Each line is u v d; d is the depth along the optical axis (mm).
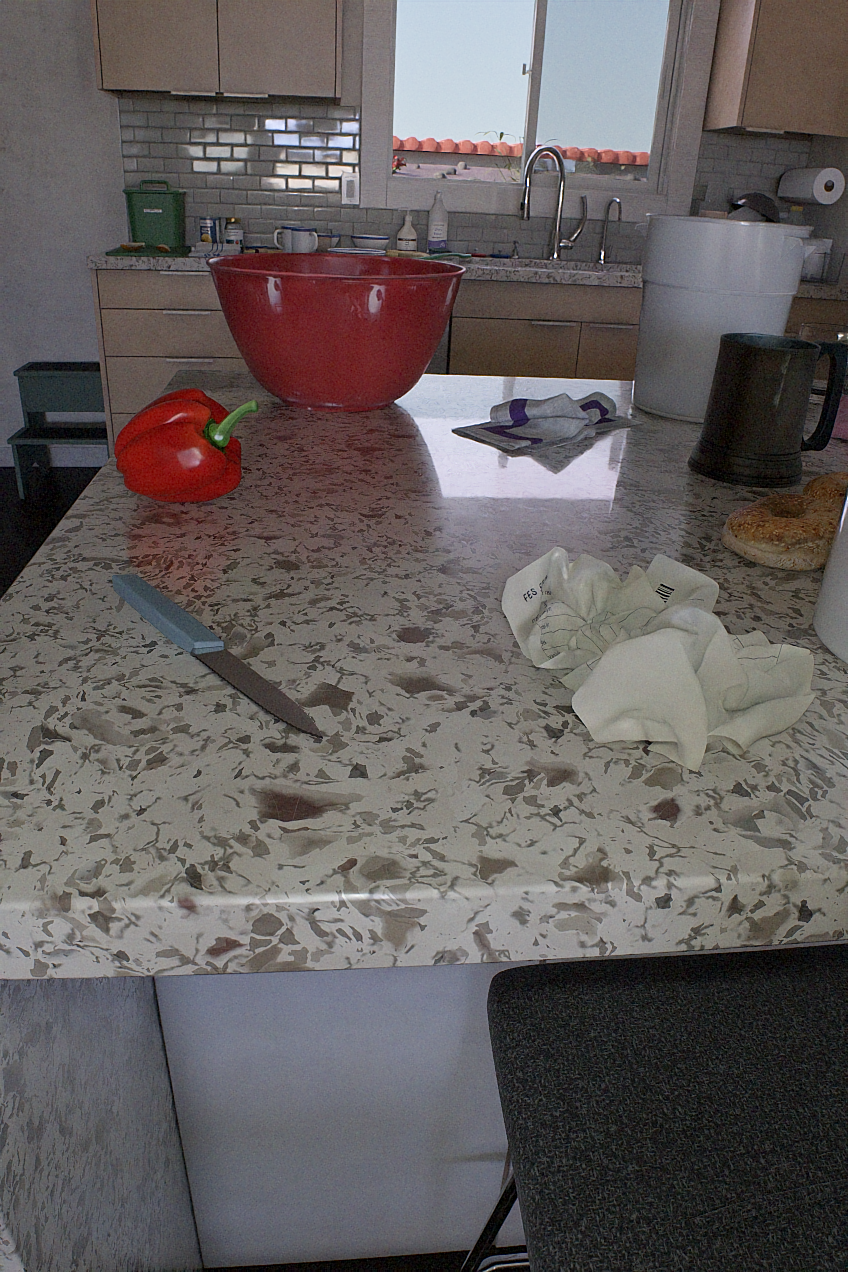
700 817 355
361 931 316
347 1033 803
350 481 733
